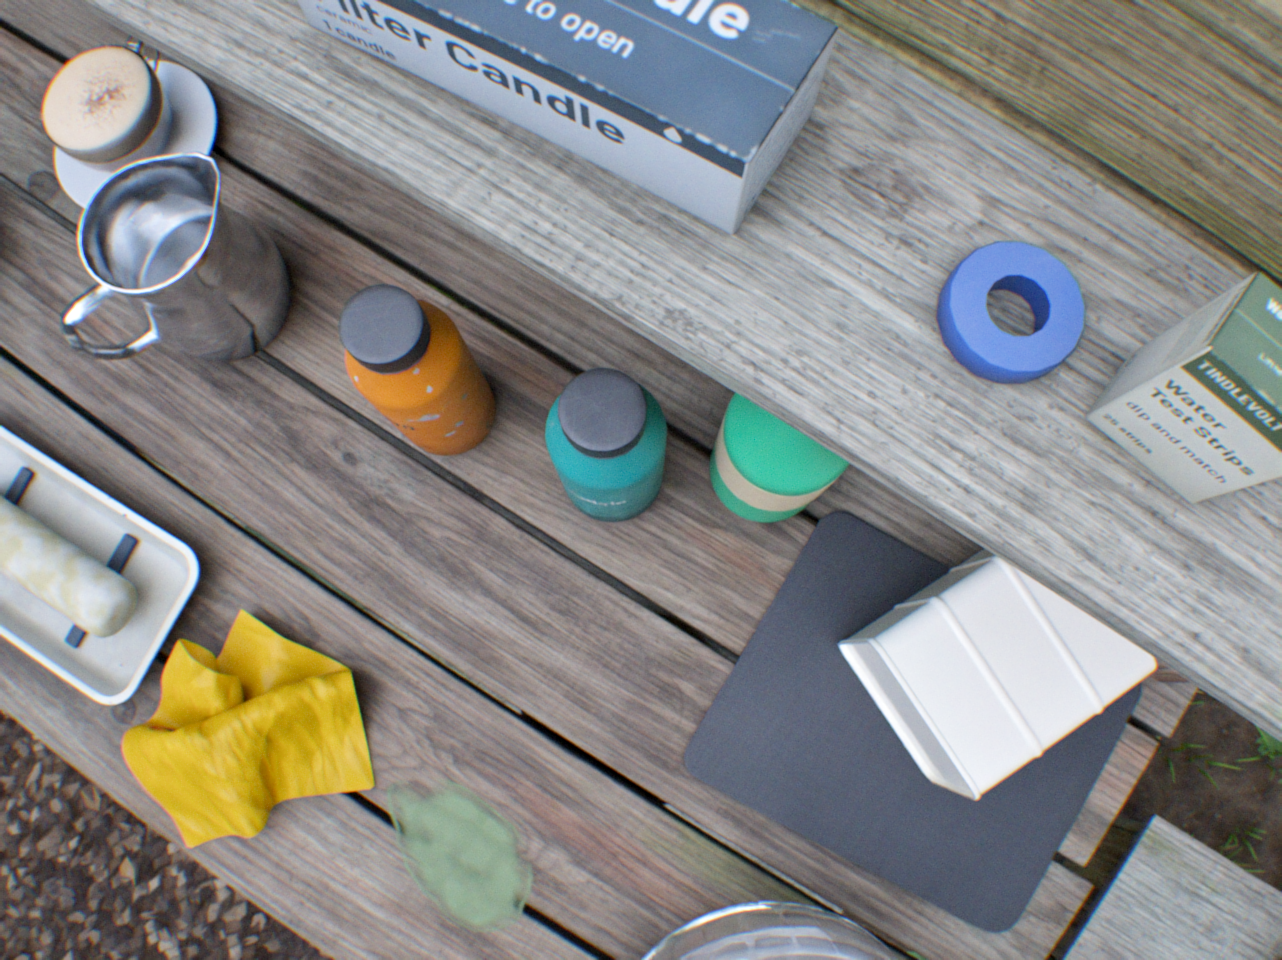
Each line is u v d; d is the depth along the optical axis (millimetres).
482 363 834
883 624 733
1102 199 422
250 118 865
